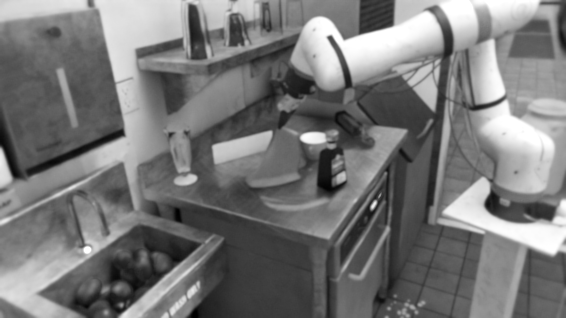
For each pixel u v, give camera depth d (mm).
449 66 2225
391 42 961
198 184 1362
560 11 10126
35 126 909
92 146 1076
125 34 1219
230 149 1503
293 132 1284
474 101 1229
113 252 1174
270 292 1374
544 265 2247
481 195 1319
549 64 6182
